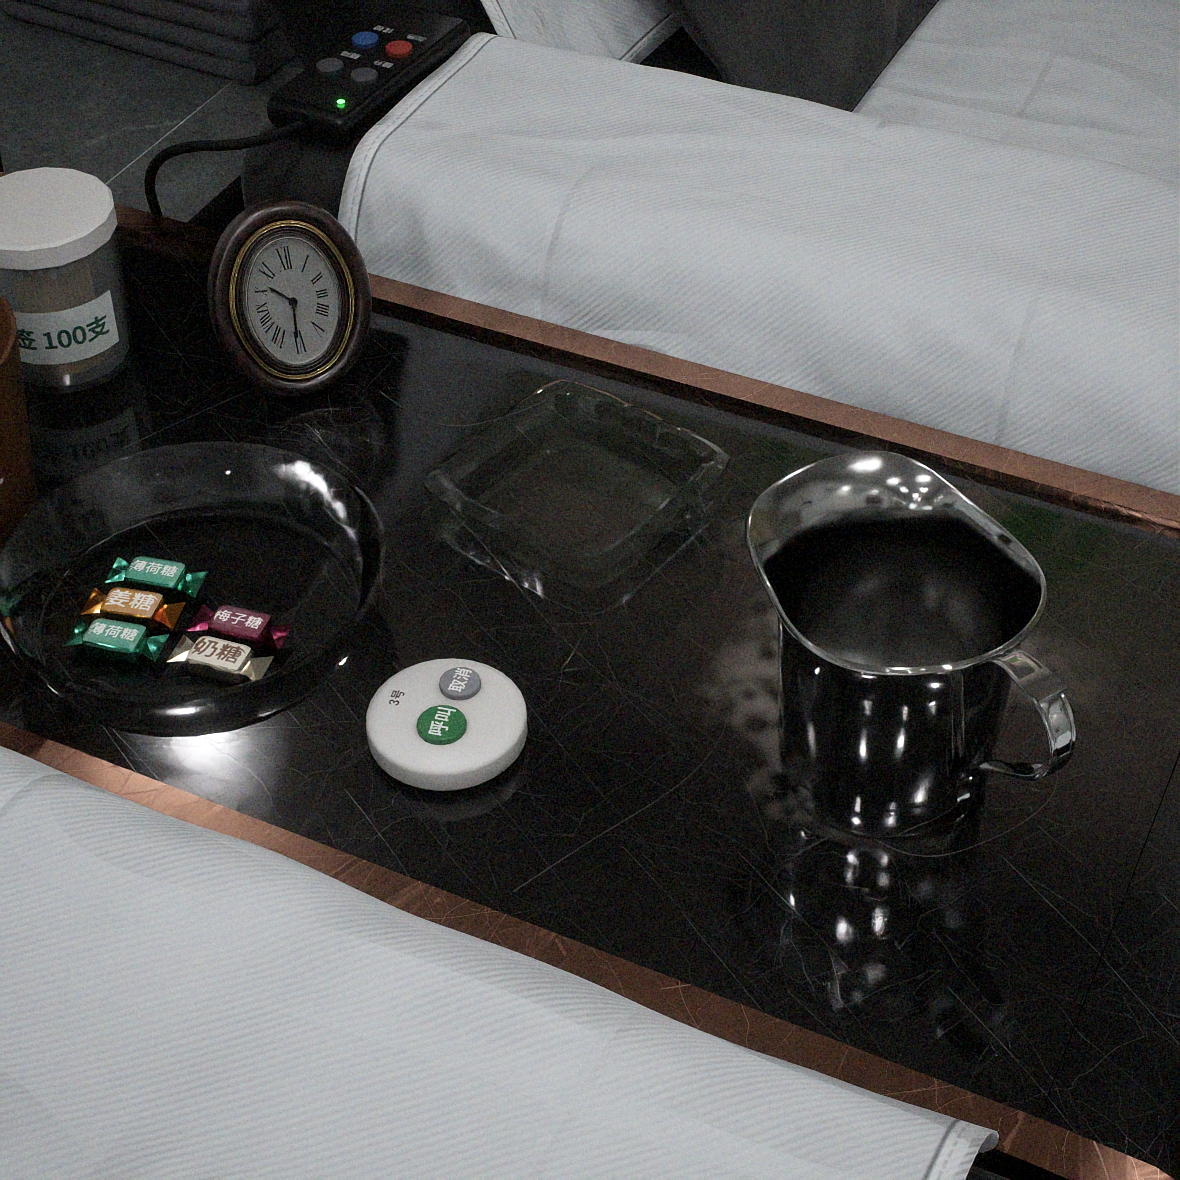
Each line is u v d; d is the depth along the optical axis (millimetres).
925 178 1062
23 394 900
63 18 2280
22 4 2301
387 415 1014
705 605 912
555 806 826
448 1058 671
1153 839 811
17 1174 641
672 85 1130
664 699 869
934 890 793
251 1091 663
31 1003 690
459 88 1132
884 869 801
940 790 792
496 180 1065
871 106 1363
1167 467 957
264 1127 652
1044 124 1339
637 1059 669
